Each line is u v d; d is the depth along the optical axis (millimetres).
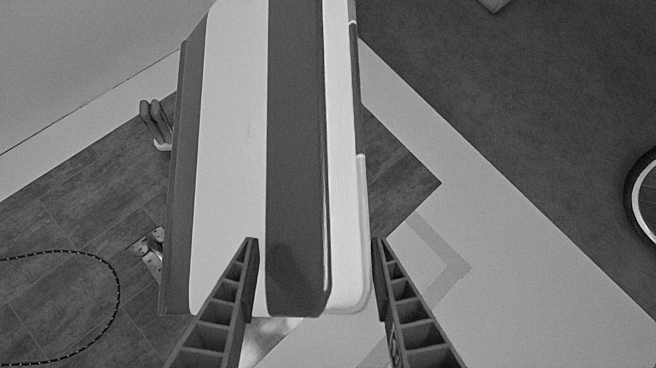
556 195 1555
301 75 165
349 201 158
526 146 1614
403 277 140
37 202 594
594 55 1844
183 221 234
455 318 626
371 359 588
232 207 190
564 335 642
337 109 167
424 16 1774
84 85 627
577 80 1776
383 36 1701
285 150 164
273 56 185
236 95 208
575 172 1605
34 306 547
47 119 626
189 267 216
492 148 1587
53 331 540
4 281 552
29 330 537
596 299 672
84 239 586
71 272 569
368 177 687
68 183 610
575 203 1556
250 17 211
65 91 609
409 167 705
